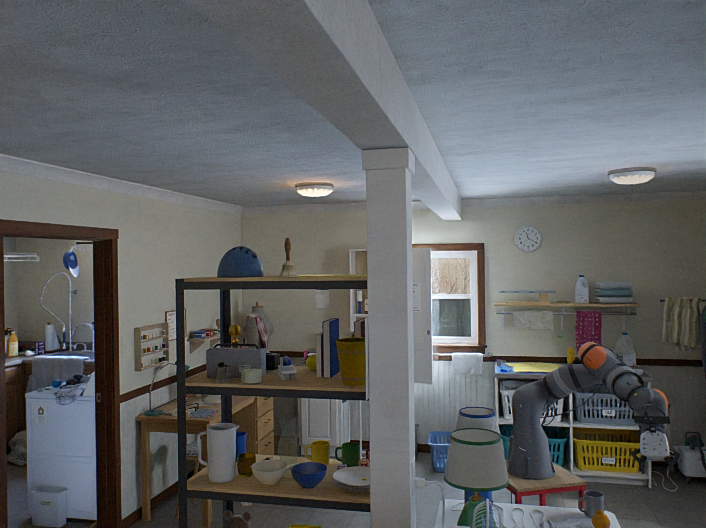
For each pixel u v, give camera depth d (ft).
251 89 6.600
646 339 17.548
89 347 21.593
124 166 11.618
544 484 9.467
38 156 10.440
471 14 4.670
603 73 6.201
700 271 17.221
